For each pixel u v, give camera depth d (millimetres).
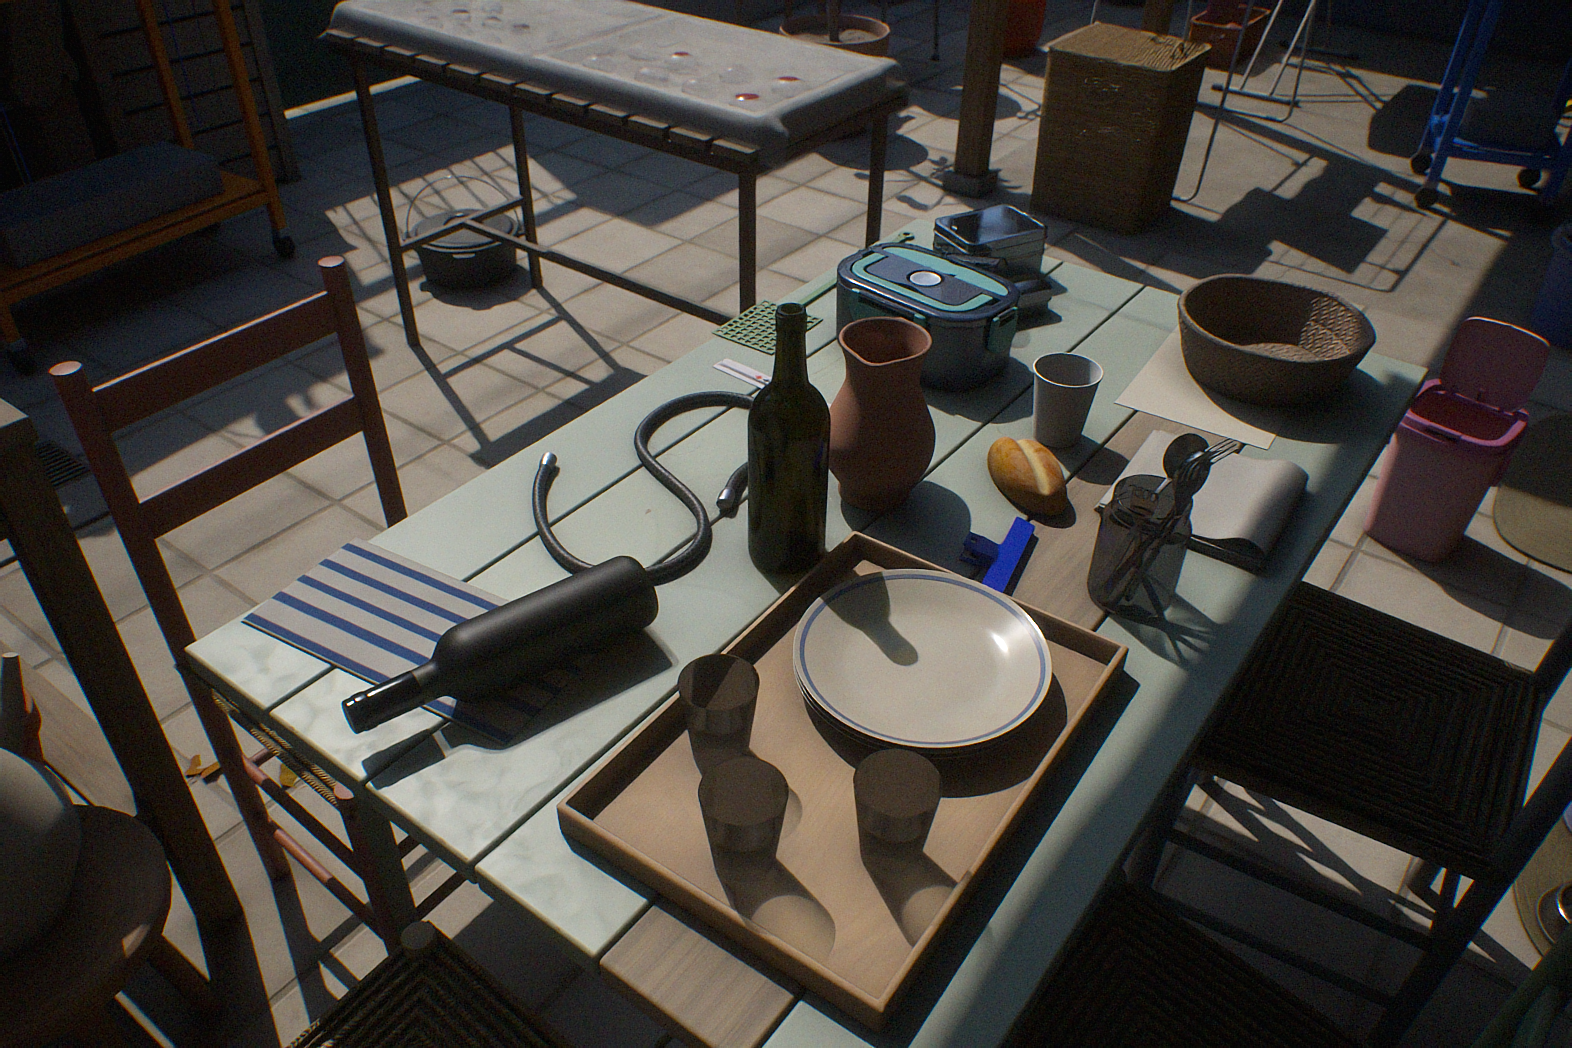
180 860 1584
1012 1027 808
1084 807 960
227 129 3701
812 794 955
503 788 965
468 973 1167
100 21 3291
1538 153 3736
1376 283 3463
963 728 986
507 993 1145
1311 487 1329
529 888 889
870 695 1024
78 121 3326
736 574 1188
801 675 1016
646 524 1252
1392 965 1678
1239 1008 1153
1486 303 3371
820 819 935
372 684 1056
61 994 1125
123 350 3015
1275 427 1427
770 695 1043
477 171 4042
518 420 2784
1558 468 2686
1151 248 3633
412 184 3939
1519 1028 933
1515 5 5334
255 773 1563
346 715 974
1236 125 4567
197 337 3077
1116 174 3626
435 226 3324
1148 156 3551
